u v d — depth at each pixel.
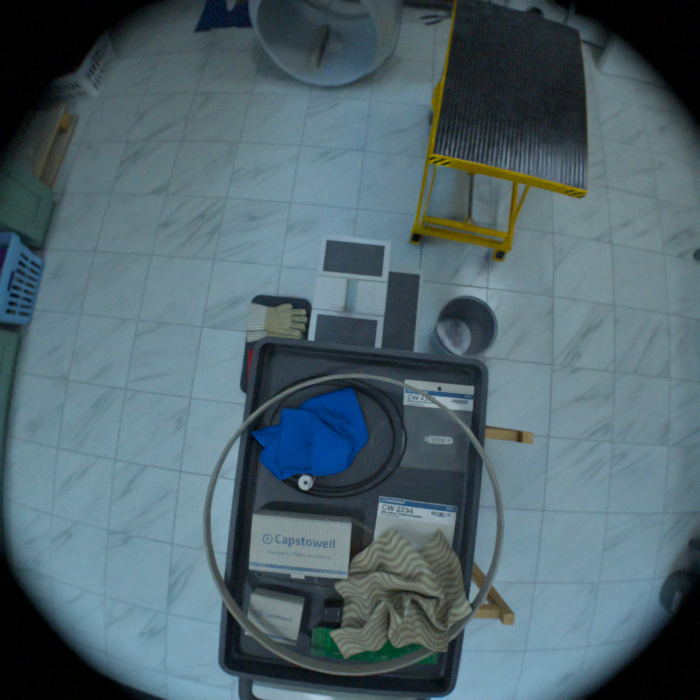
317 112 1.666
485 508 1.417
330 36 1.730
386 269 1.126
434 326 1.441
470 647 1.336
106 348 1.502
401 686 0.585
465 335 1.511
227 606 0.571
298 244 1.569
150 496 1.417
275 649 0.564
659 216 1.603
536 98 0.968
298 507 0.657
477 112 0.957
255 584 0.636
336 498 0.655
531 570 1.380
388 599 0.628
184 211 1.591
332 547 0.608
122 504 1.411
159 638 1.332
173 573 1.374
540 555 1.389
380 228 1.580
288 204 1.596
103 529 1.395
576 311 1.532
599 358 1.503
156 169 1.624
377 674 0.611
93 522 1.398
